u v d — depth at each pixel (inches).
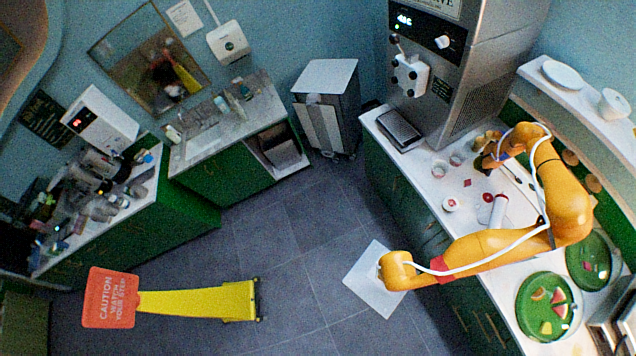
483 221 27.73
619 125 12.64
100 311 22.40
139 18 38.02
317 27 58.62
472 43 17.99
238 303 52.28
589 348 11.92
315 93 54.58
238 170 67.73
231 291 51.83
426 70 26.17
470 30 17.23
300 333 53.72
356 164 79.64
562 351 13.94
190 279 72.06
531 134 17.40
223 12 46.34
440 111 28.88
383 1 51.56
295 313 57.27
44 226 51.35
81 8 29.58
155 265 79.74
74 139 50.73
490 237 13.94
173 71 51.66
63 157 52.32
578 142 21.32
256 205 82.31
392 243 60.84
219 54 49.45
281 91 71.98
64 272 61.06
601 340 10.66
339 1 54.24
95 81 43.31
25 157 43.44
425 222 38.53
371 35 66.61
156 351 58.20
